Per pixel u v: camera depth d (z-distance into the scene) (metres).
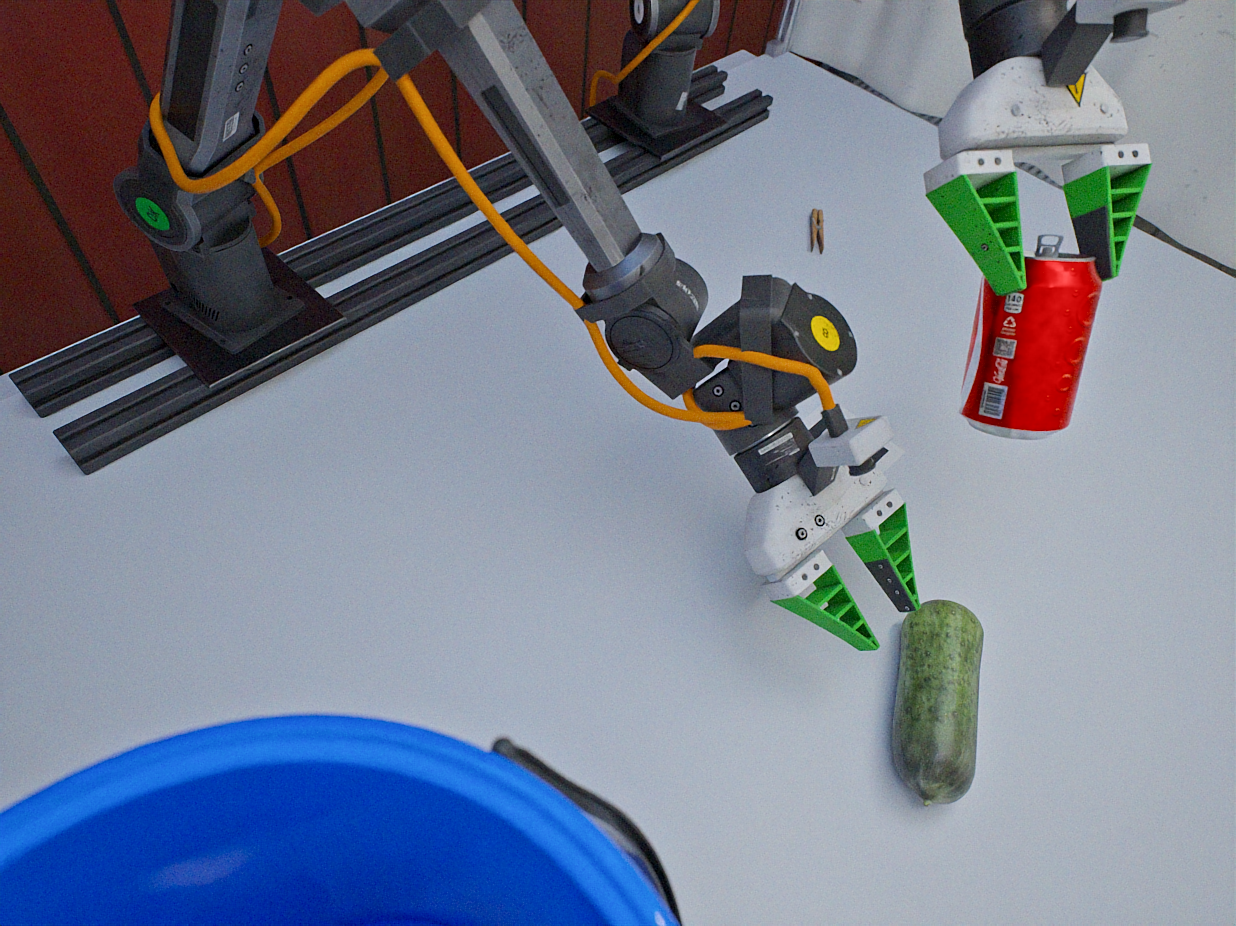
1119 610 0.623
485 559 0.593
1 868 0.221
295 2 0.998
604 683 0.544
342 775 0.255
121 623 0.534
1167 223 0.961
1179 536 0.676
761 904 0.470
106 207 0.981
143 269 1.065
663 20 0.823
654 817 0.494
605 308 0.481
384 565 0.581
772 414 0.491
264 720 0.247
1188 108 0.893
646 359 0.503
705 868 0.479
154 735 0.493
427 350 0.719
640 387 0.718
